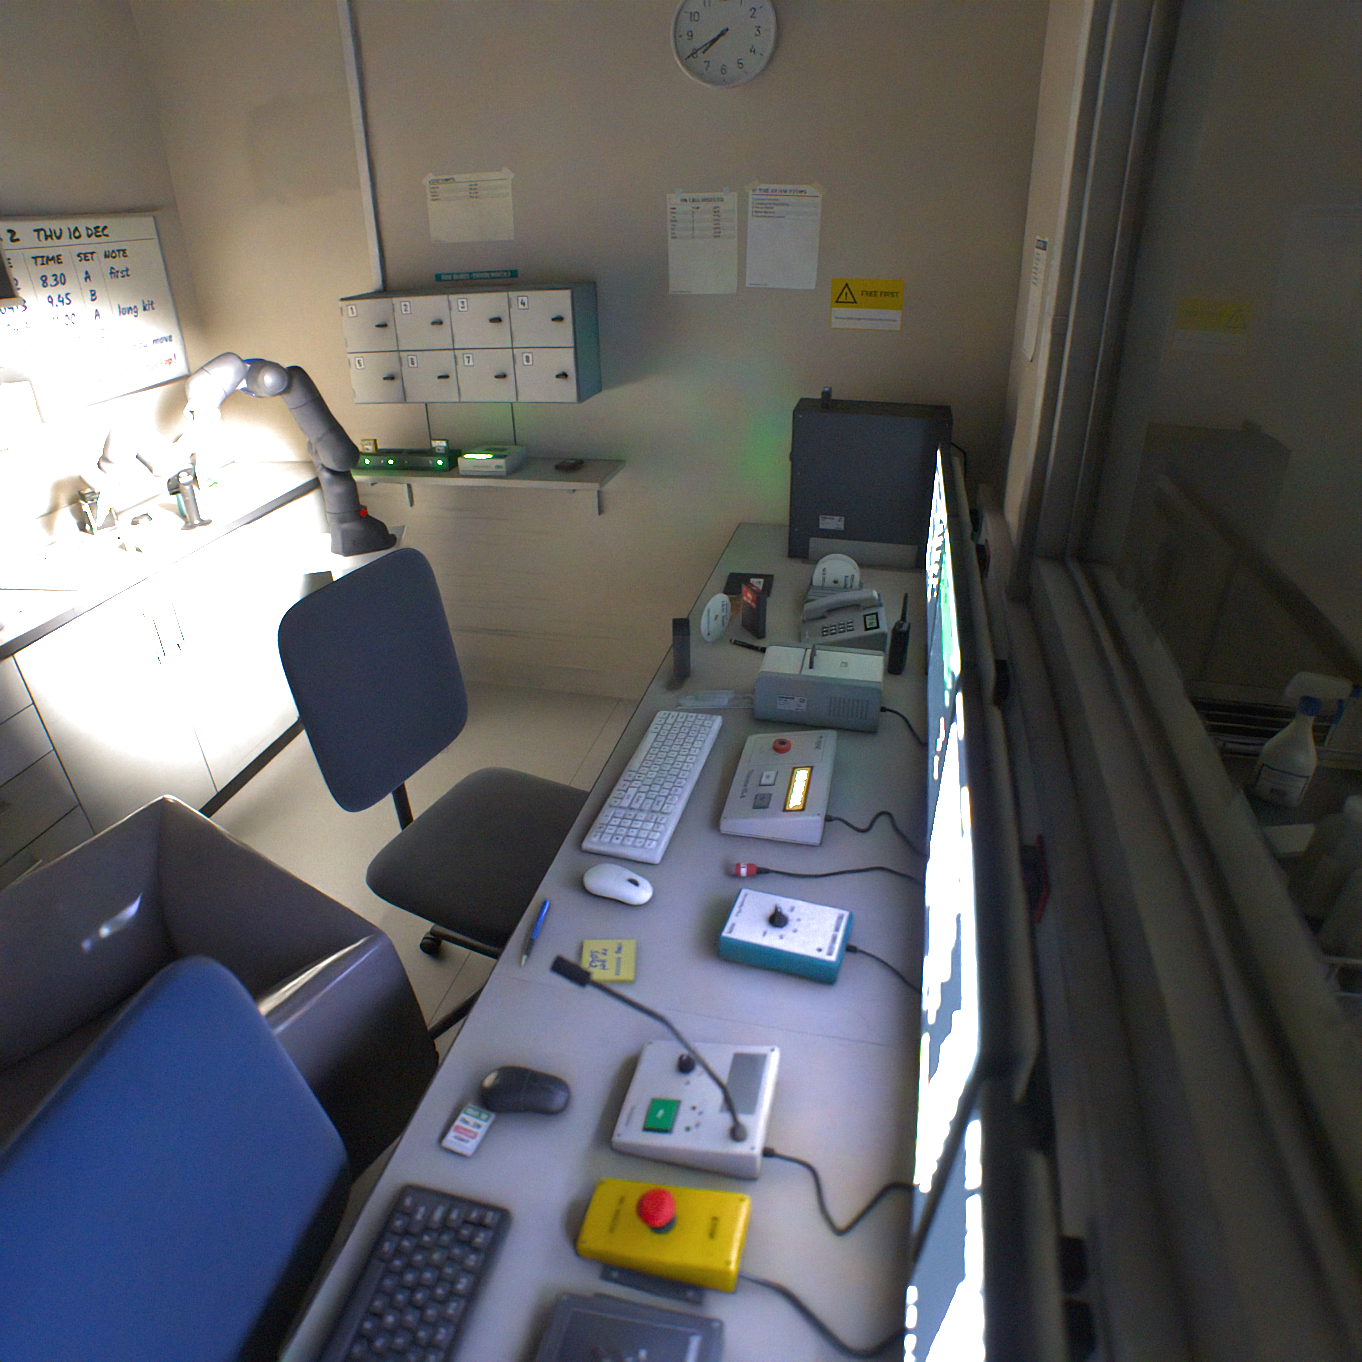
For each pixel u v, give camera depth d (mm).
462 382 2582
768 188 2285
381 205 2556
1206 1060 671
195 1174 738
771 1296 786
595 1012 1116
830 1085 1008
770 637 2070
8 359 2195
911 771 1581
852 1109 976
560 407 2769
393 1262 797
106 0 2322
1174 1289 614
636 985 1157
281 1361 729
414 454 2786
